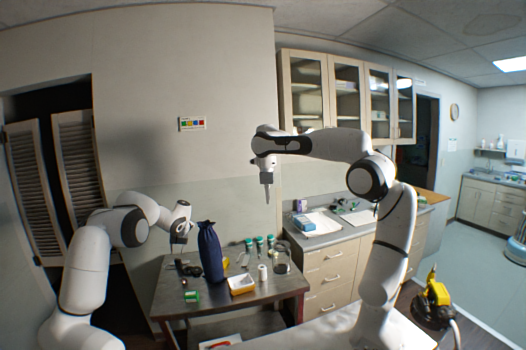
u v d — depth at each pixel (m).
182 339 1.350
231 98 1.173
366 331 0.565
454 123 2.410
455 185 2.691
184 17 0.992
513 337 0.834
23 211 0.931
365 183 0.472
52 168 1.835
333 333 0.675
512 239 1.670
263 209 1.364
